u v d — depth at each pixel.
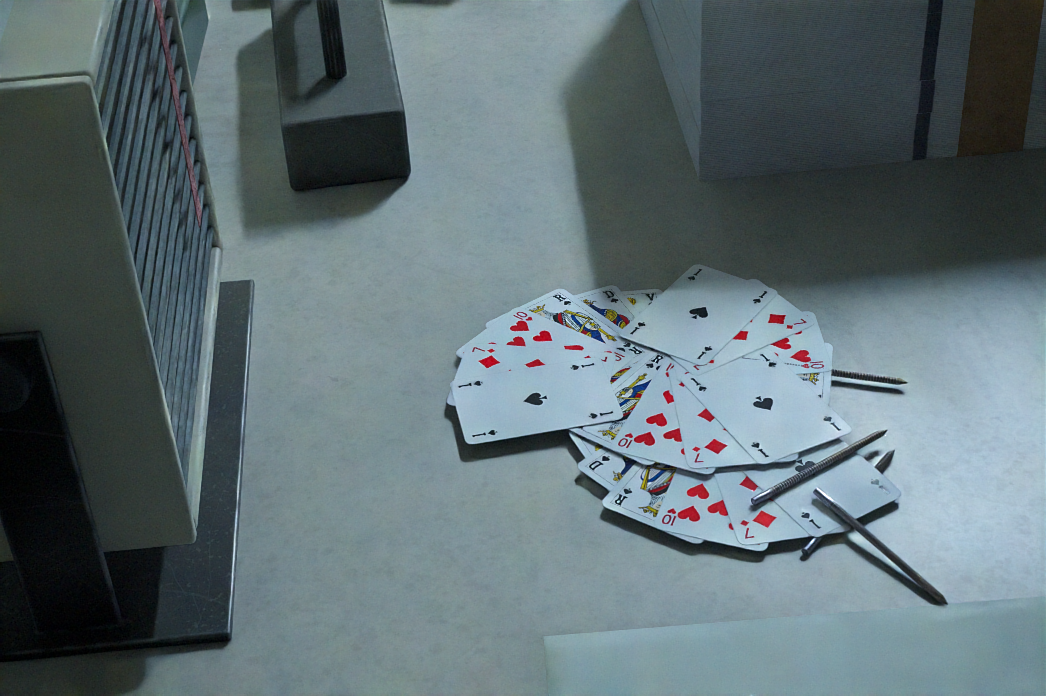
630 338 0.678
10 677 0.561
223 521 0.608
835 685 0.540
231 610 0.575
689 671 0.548
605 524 0.603
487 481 0.623
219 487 0.622
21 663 0.565
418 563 0.592
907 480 0.612
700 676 0.546
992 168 0.767
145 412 0.526
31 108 0.460
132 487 0.544
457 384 0.661
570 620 0.568
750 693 0.540
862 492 0.604
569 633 0.564
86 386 0.518
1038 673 0.540
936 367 0.661
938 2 0.728
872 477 0.609
